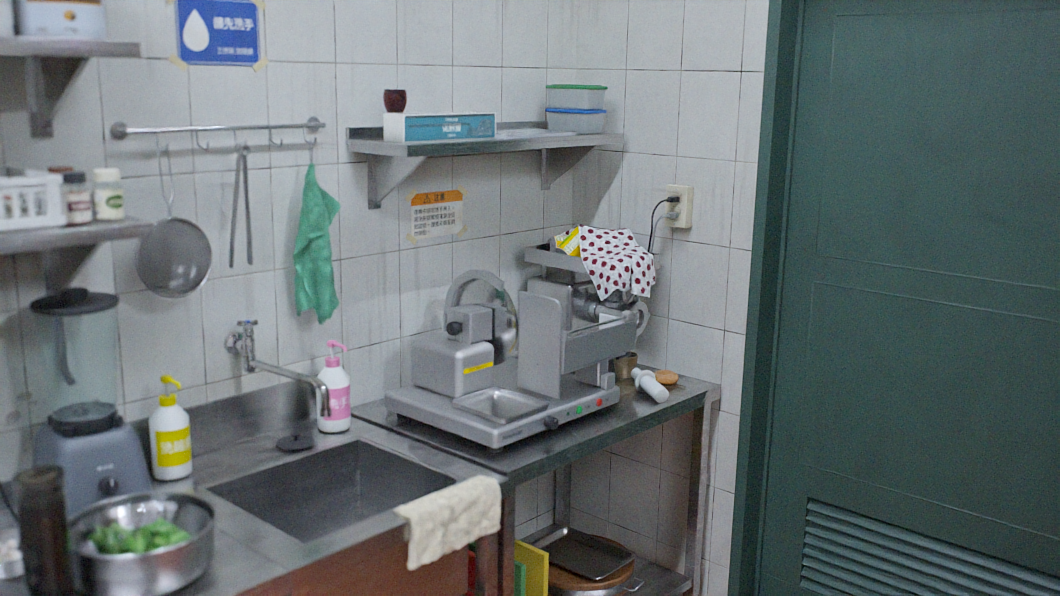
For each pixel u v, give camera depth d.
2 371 2.011
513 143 2.676
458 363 2.536
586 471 3.428
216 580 1.784
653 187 3.055
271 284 2.458
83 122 2.050
